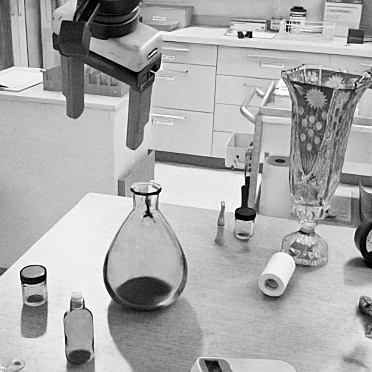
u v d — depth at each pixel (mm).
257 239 1099
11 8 3680
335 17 3771
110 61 579
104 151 2062
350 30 3608
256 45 3480
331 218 2095
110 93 2076
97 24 545
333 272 996
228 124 3735
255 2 3986
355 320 867
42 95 2061
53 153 2117
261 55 3518
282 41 3508
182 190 3561
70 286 923
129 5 535
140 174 2300
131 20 556
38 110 2066
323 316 874
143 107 626
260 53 3515
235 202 3424
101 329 823
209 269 990
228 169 3930
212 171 3883
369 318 873
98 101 2011
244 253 1047
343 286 955
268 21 3992
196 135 3818
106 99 2041
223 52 3568
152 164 2455
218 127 3759
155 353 779
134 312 865
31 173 2174
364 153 1871
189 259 1019
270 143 1936
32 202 2223
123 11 539
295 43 3454
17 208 2251
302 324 853
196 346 796
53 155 2120
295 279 970
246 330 835
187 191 3550
